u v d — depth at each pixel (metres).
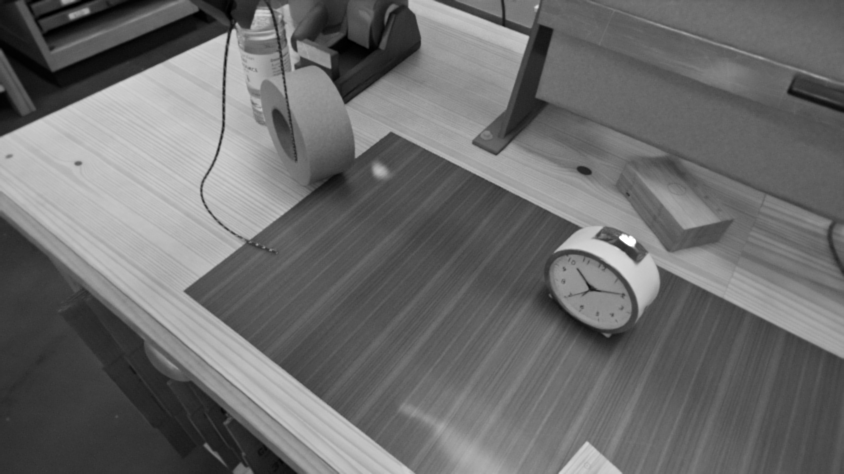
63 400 1.388
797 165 0.538
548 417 0.483
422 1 1.026
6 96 2.110
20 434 1.327
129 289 0.554
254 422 0.468
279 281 0.568
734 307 0.575
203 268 0.576
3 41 2.371
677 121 0.584
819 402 0.506
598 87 0.616
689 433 0.480
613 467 0.415
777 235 0.652
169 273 0.570
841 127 0.487
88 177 0.661
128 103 0.765
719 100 0.546
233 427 0.874
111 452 1.308
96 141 0.707
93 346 0.868
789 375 0.524
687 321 0.560
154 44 2.535
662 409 0.493
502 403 0.489
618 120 0.625
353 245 0.607
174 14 2.507
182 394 0.932
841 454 0.474
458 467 0.450
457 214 0.648
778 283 0.602
